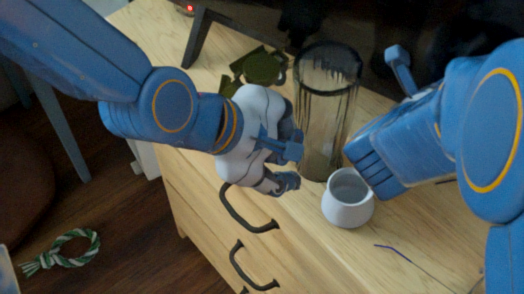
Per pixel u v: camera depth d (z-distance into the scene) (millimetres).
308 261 1008
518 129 310
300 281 1105
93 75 523
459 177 373
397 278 837
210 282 1734
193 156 1208
